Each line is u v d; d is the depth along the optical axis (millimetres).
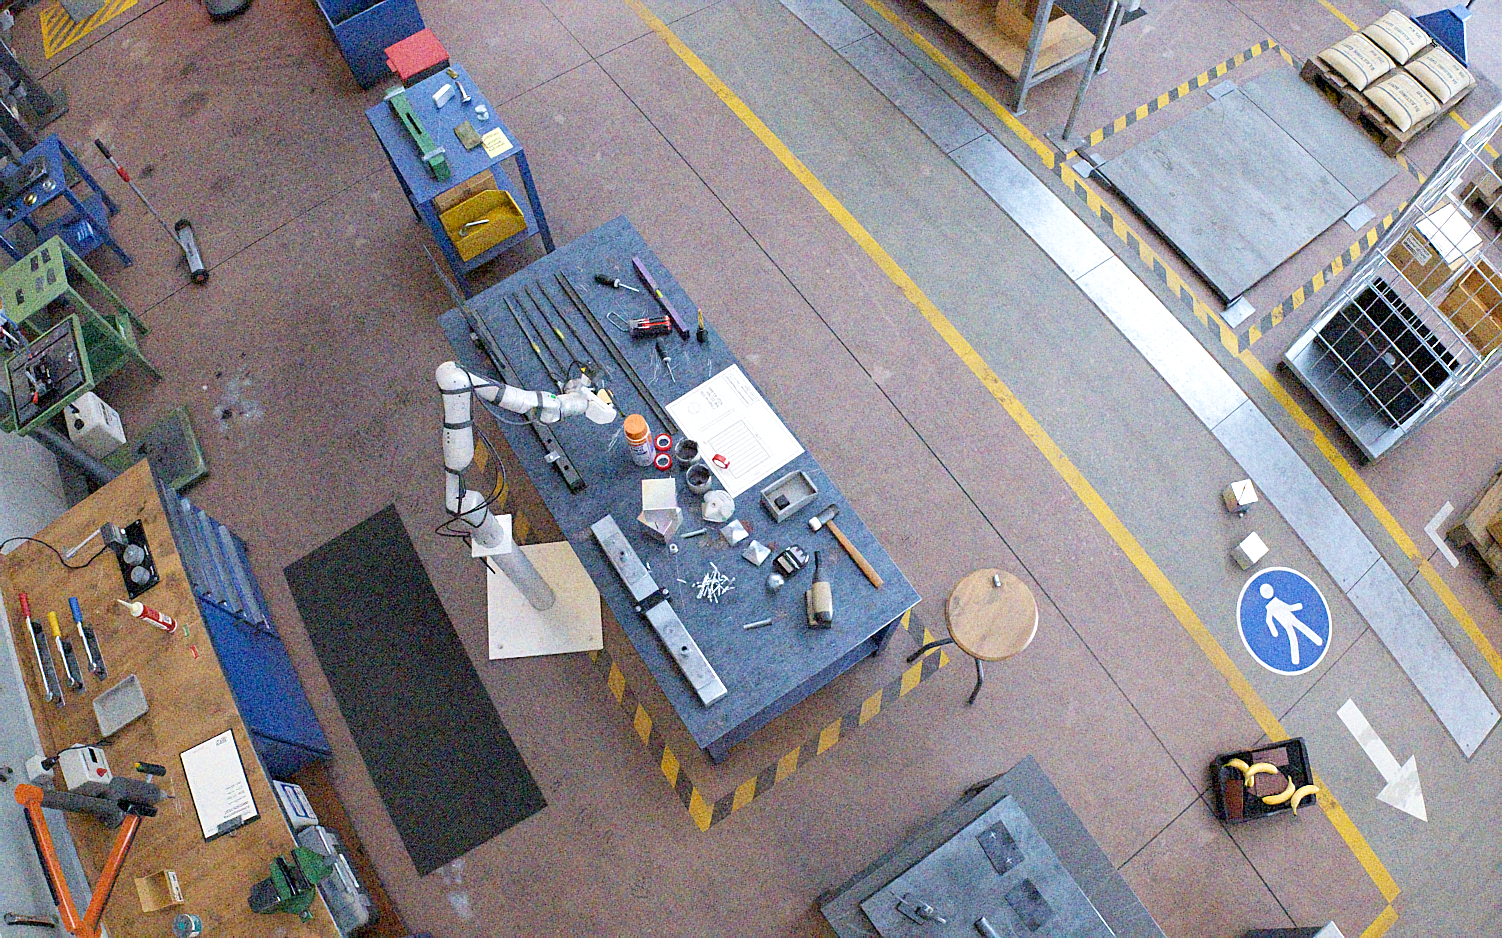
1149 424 4018
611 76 5019
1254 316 4246
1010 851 2491
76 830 2516
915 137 4753
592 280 3482
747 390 3263
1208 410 4037
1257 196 4493
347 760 3506
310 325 4389
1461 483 3831
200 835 2558
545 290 3450
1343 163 4617
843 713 3548
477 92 3921
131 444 4086
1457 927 2993
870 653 3631
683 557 3018
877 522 3871
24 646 2805
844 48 5059
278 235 4648
